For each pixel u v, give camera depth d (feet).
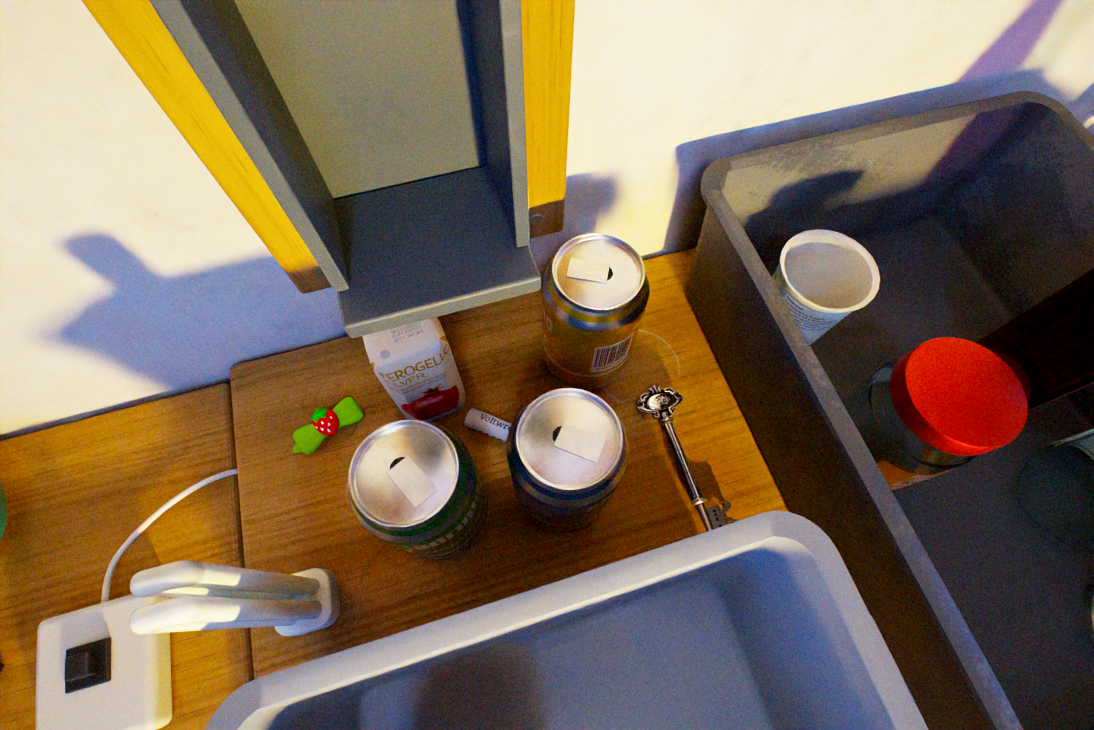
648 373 1.341
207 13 0.488
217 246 1.012
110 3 0.578
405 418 1.286
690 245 1.524
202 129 0.737
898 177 1.300
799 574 0.801
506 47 0.545
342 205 0.883
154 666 1.066
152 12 0.599
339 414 1.259
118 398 1.351
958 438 0.893
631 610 1.101
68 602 1.169
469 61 0.746
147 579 0.632
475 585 1.133
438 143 0.855
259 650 1.077
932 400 0.922
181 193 0.888
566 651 1.068
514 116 0.624
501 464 1.242
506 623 0.717
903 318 1.395
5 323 1.019
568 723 1.017
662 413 1.266
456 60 0.739
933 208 1.483
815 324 1.202
